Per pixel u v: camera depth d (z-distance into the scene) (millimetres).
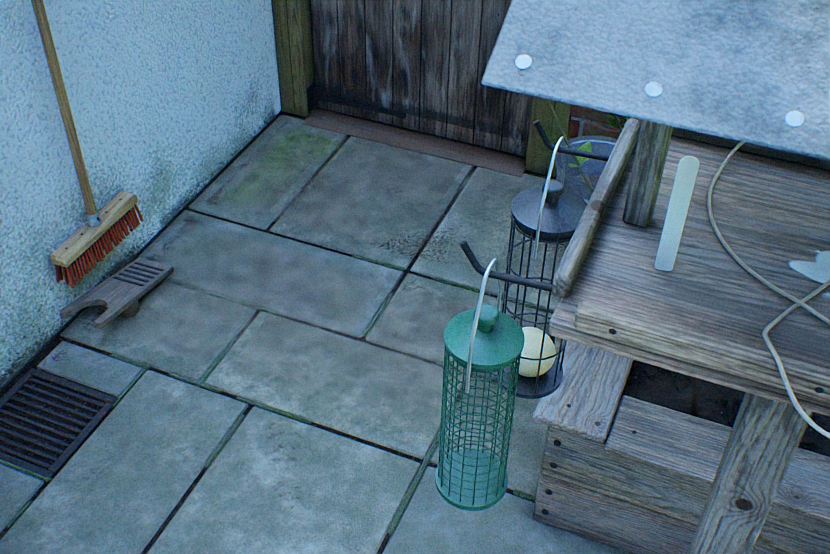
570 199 1005
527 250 2742
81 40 2245
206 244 2736
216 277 2628
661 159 786
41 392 2300
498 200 2923
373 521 2038
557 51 542
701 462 1746
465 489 980
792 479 1721
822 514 1667
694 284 780
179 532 2009
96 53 2308
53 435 2206
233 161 3066
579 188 2637
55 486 2091
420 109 3128
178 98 2689
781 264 801
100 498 2069
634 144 924
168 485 2098
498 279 806
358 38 3052
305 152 3104
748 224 842
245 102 3050
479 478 990
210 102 2853
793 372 677
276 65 3178
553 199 988
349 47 3087
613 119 1950
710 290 774
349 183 2977
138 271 2589
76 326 2471
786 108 505
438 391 2323
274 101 3233
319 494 2088
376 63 3084
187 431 2214
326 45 3117
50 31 2061
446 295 2588
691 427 1809
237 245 2735
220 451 2179
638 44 534
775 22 524
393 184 2977
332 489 2099
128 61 2432
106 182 2481
